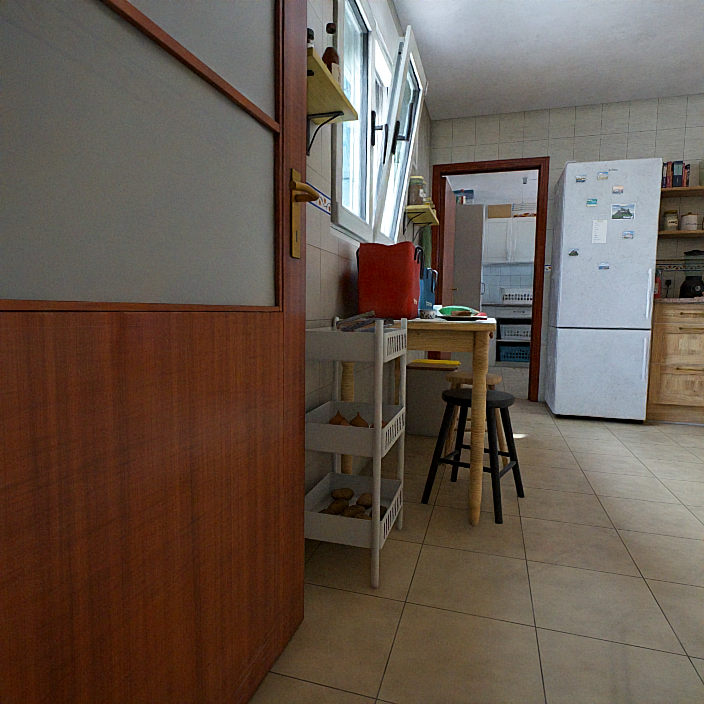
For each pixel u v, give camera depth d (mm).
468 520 1757
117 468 585
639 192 3177
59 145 648
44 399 489
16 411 461
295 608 1118
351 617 1193
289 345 1031
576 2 2570
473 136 4092
